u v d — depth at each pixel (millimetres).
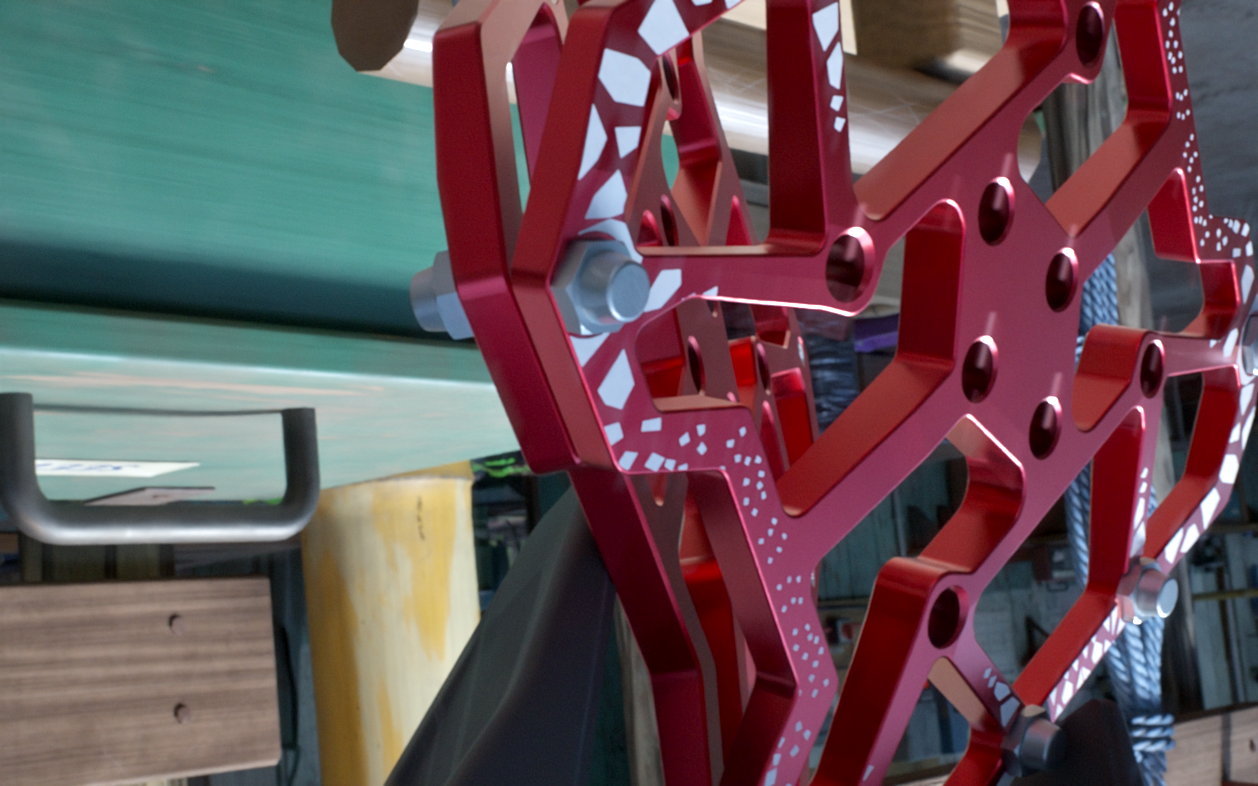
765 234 1633
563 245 123
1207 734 1058
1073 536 892
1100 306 912
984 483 172
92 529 452
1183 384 8272
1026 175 432
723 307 1760
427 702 984
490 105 129
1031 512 171
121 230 436
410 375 491
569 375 128
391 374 486
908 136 157
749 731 152
